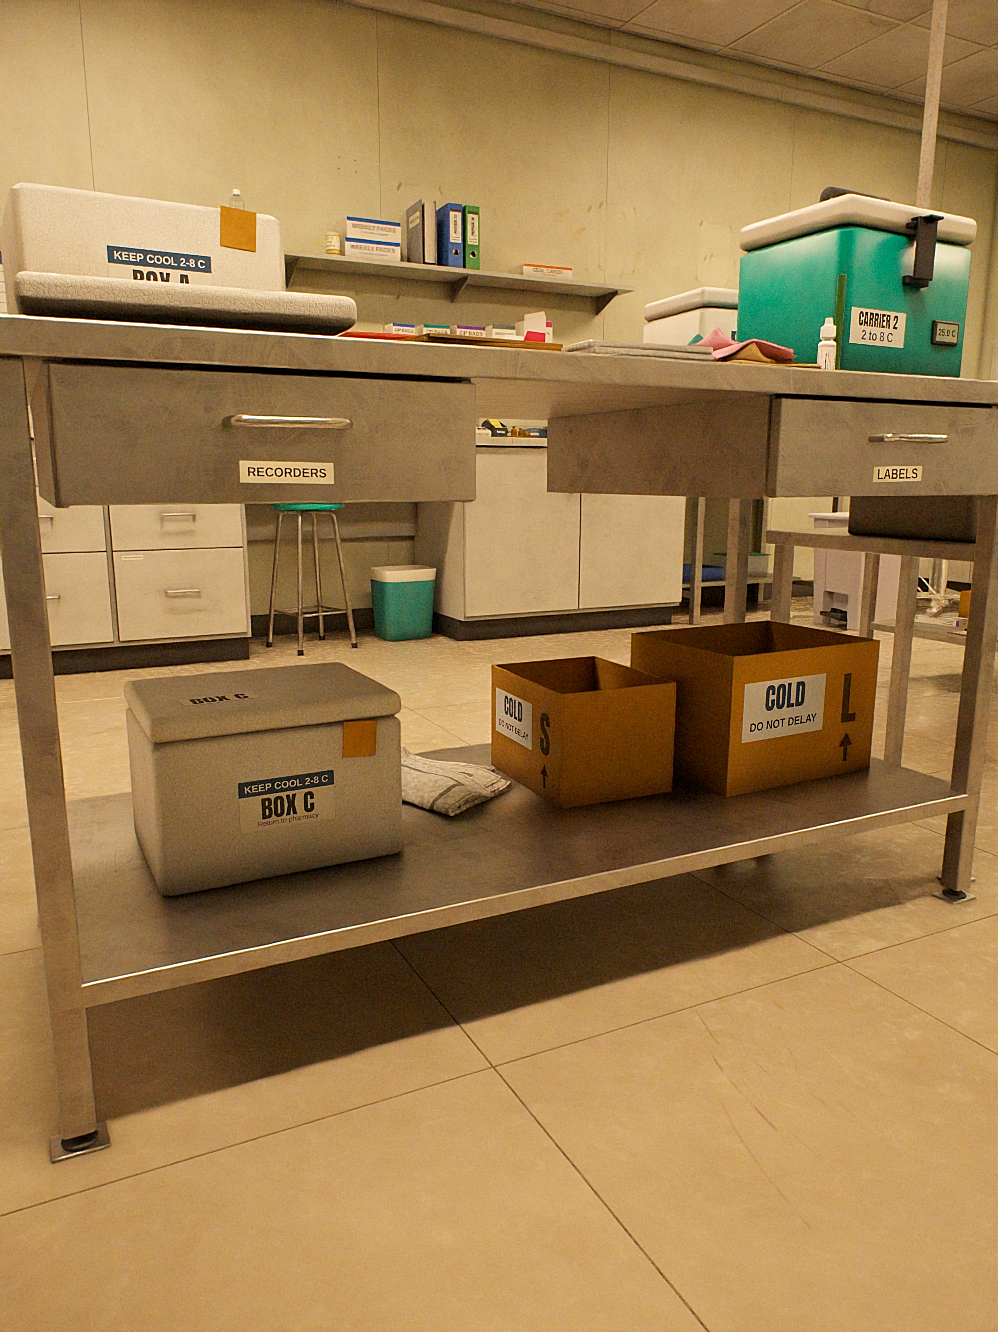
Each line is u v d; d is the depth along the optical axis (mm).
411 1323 842
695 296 1714
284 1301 865
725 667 1586
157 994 1376
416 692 3293
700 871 1805
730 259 5229
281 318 1007
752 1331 835
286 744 1263
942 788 1665
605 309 4942
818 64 5077
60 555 3447
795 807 1569
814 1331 835
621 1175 1021
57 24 3663
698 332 1716
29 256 1162
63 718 2937
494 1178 1016
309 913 1188
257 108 4031
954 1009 1339
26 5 3609
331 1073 1194
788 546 2074
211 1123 1102
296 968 1449
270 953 1110
